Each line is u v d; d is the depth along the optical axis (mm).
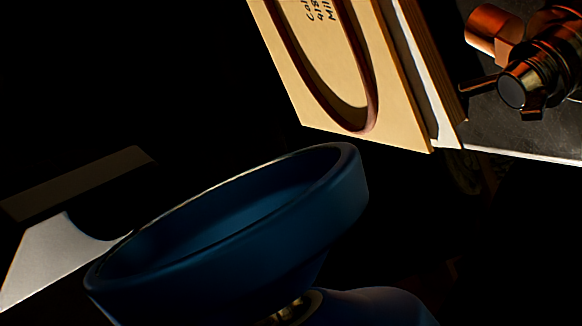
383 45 428
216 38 1457
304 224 125
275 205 167
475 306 721
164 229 166
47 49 1911
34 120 2883
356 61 451
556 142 383
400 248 1636
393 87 443
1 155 3359
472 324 713
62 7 1640
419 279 1983
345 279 1678
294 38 515
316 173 162
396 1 408
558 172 744
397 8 410
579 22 316
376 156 1595
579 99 339
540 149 396
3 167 3368
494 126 418
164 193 1713
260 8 534
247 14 1456
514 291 721
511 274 732
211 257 120
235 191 171
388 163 1618
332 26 464
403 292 158
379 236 1614
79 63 1922
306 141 1549
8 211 125
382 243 1618
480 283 726
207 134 1564
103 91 1658
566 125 370
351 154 139
